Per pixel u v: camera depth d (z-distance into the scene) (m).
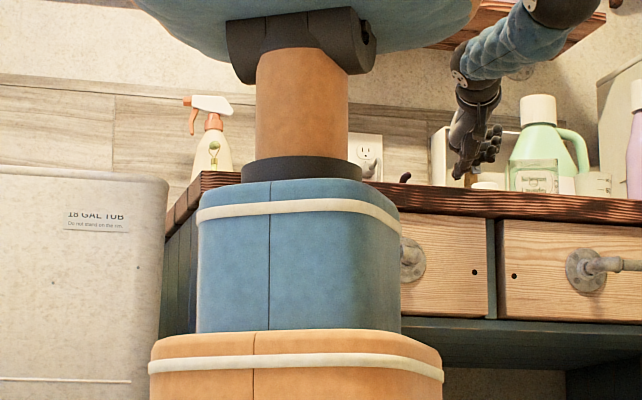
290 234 1.242
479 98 1.788
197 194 1.746
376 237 1.268
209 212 1.279
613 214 1.886
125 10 2.405
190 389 1.201
